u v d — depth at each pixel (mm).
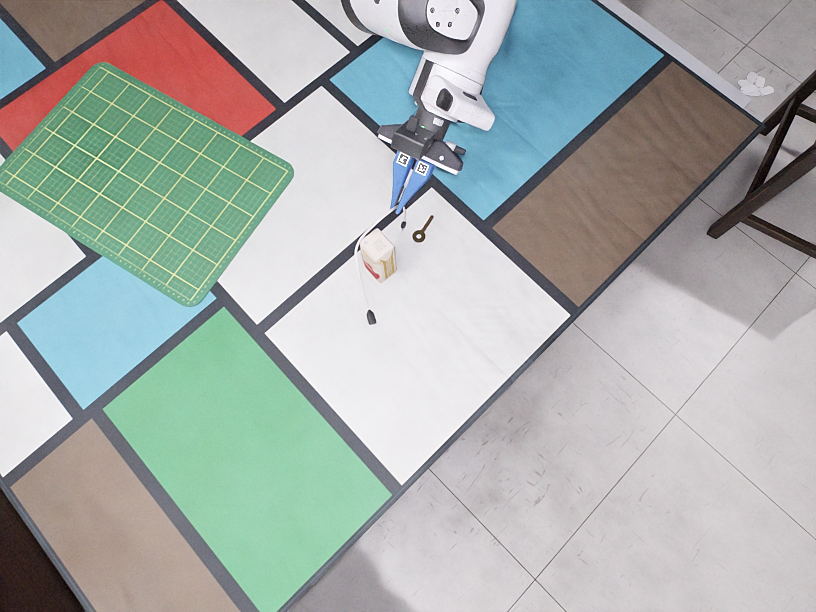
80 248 881
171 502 767
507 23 657
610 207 893
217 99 961
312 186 909
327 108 954
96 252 878
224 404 806
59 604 866
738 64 1842
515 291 853
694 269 1630
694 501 1441
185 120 945
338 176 914
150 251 875
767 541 1411
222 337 835
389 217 892
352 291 855
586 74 969
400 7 577
